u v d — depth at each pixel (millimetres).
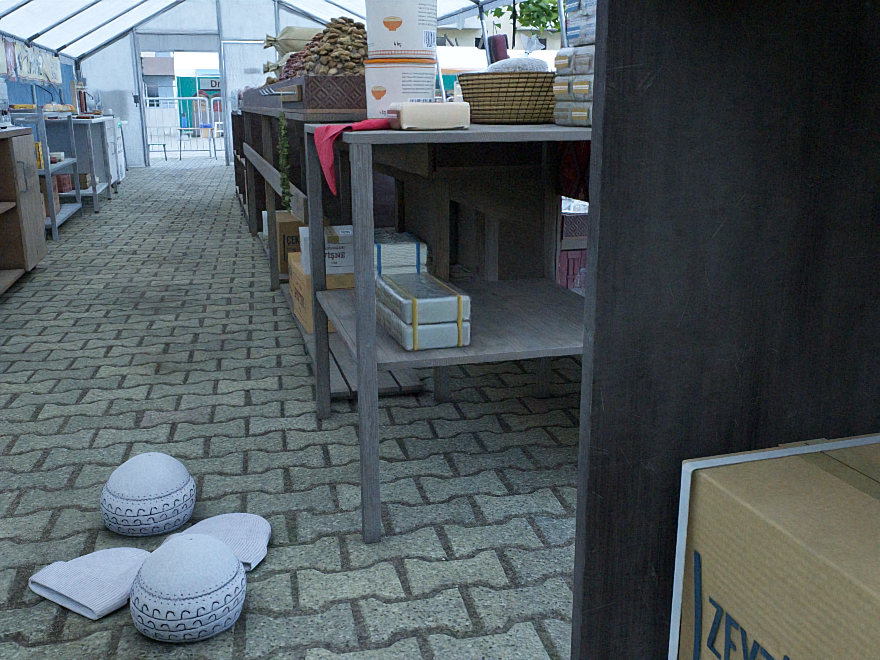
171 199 9100
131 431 2650
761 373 784
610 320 730
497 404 2872
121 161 10586
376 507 1948
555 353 2015
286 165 2722
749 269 753
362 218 1775
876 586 522
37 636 1629
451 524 2063
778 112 722
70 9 9230
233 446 2530
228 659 1561
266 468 2381
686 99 698
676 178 713
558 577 1823
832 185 754
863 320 799
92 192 7998
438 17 10106
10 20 8079
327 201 6812
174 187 10415
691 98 699
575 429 2648
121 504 1964
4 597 1759
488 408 2835
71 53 12449
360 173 1751
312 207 2570
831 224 764
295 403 2890
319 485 2277
